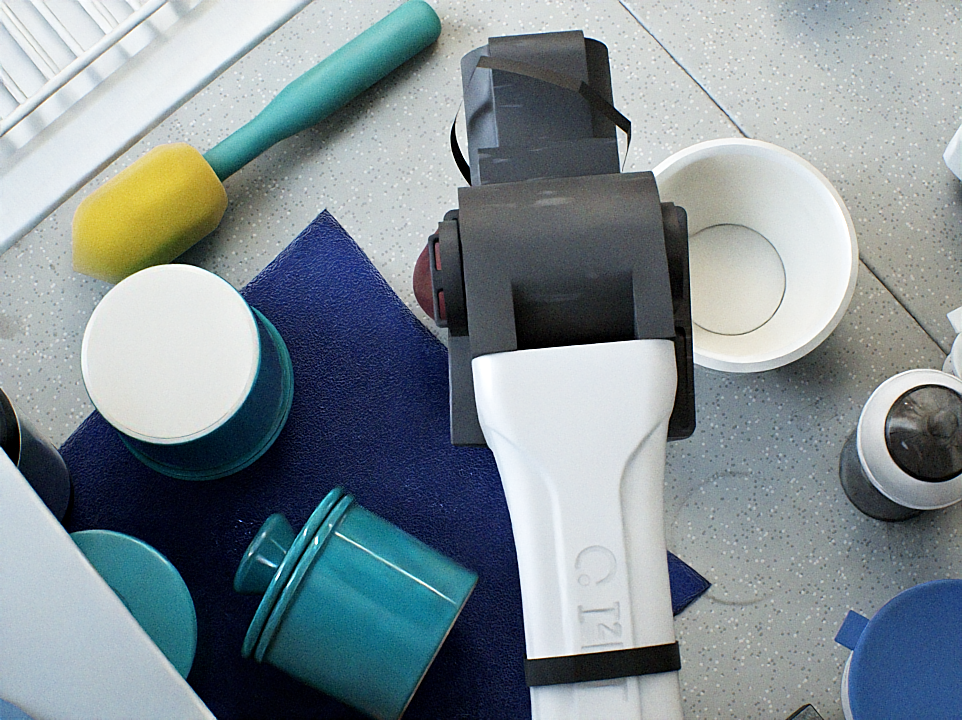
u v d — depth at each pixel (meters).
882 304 1.057
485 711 1.013
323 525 0.942
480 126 0.706
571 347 0.607
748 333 1.039
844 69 1.088
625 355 0.606
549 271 0.613
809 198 1.012
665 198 1.024
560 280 0.613
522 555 0.598
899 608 0.937
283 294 1.066
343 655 0.933
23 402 1.058
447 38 1.098
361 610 0.930
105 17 1.109
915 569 1.025
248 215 1.078
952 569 1.024
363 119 1.089
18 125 1.098
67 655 0.519
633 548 0.594
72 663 0.518
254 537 0.962
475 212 0.621
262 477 1.044
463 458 1.043
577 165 0.678
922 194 1.071
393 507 1.039
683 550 1.031
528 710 1.012
